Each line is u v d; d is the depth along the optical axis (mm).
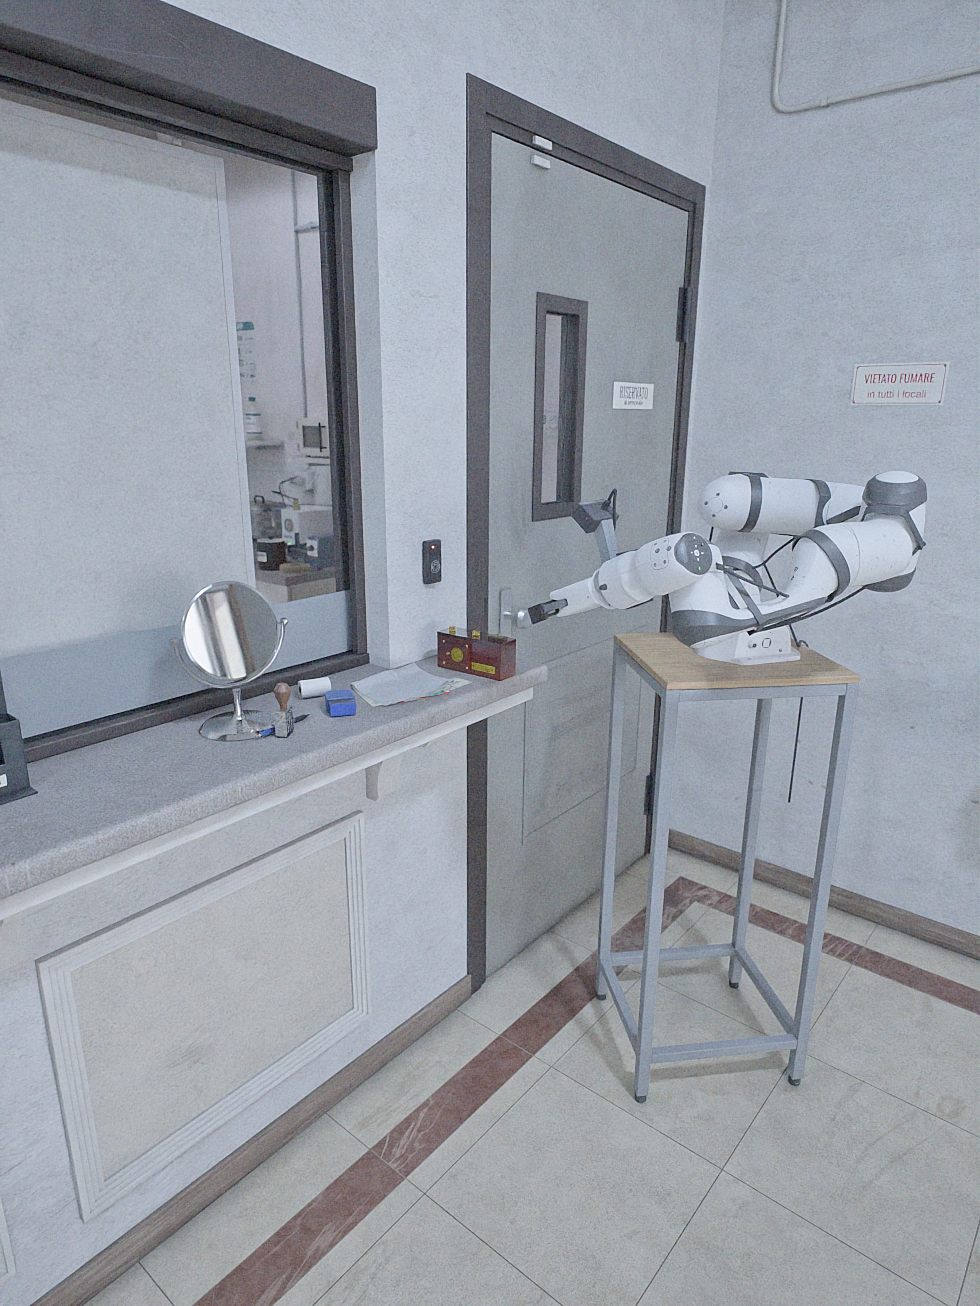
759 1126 1844
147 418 1428
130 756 1314
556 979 2318
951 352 2139
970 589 2229
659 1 2069
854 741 2520
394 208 1549
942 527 2240
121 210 1331
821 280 2300
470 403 1801
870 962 2403
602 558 1403
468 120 1642
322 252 1593
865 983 2313
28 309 1254
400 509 1708
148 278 1384
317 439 3617
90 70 1150
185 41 1189
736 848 2863
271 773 1275
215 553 1580
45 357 1285
